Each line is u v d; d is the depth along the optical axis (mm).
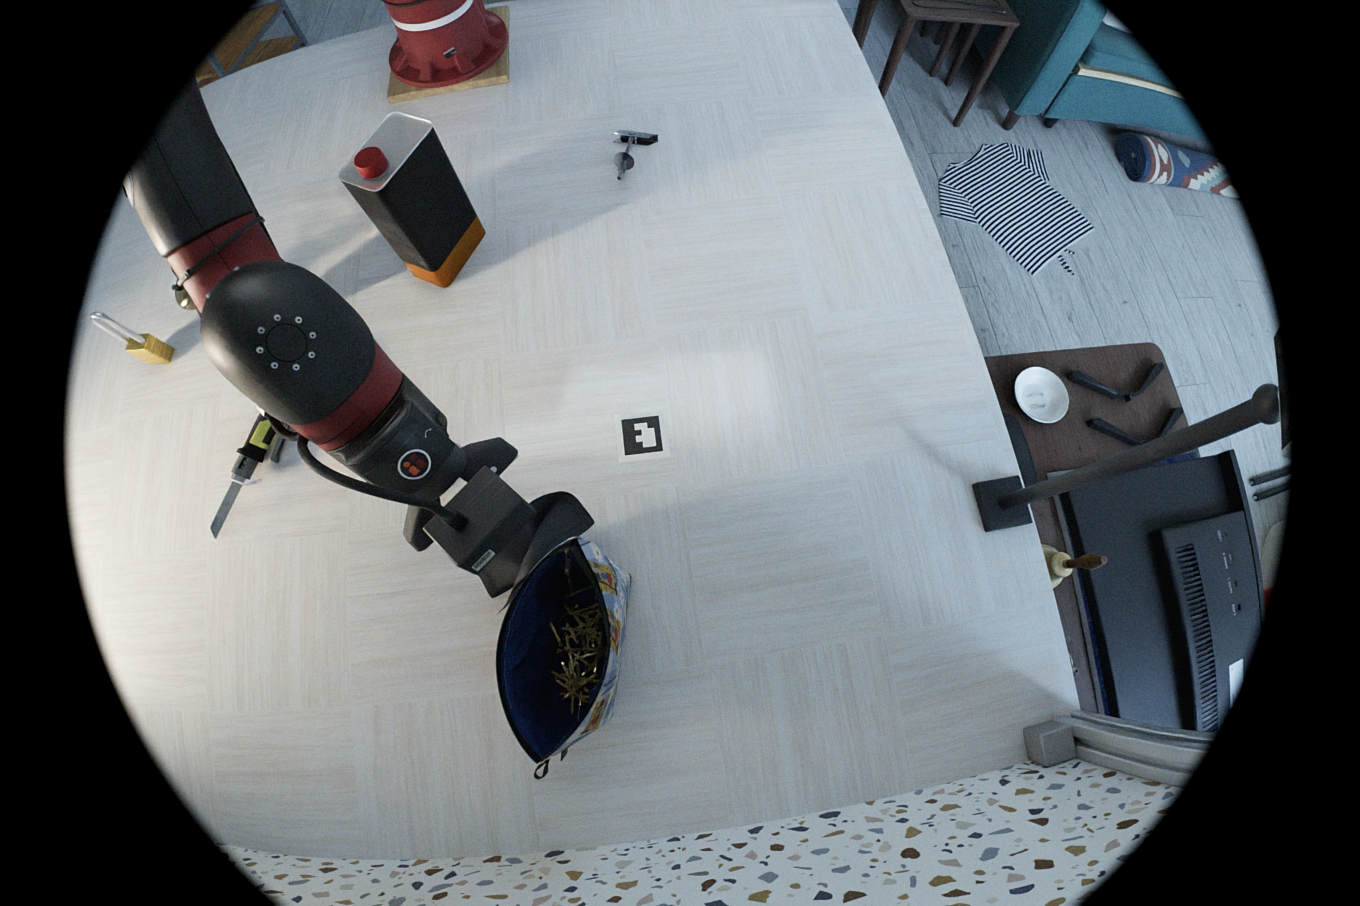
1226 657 811
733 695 561
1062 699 554
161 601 583
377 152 514
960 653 571
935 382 664
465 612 586
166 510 617
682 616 585
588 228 731
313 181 765
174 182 331
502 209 742
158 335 692
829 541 608
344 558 602
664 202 743
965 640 575
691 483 627
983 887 327
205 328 296
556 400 658
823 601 589
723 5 874
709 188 750
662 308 694
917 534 610
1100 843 328
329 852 507
